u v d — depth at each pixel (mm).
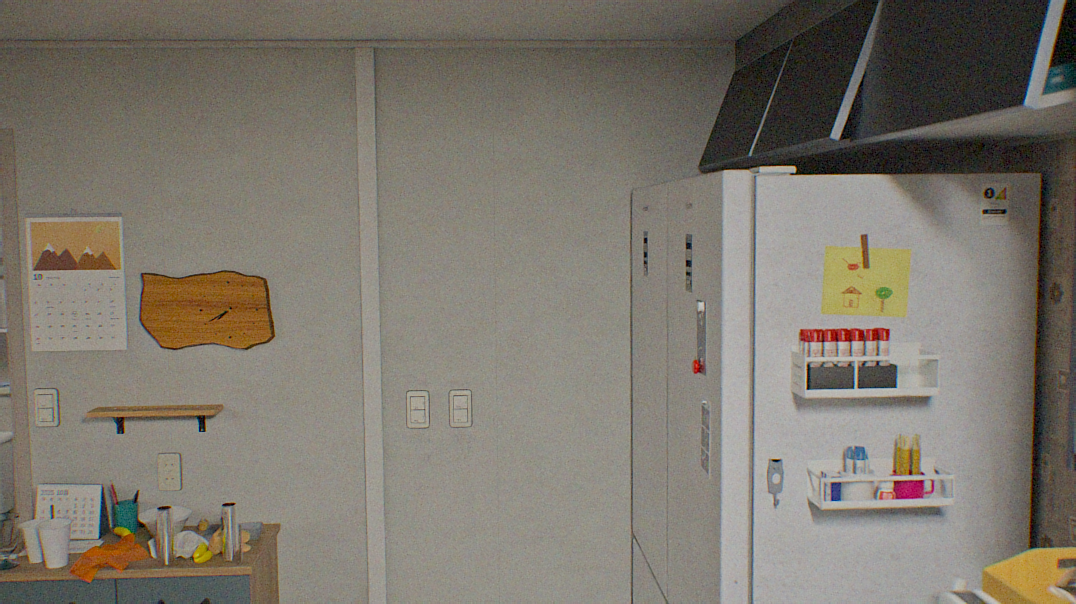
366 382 3239
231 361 3231
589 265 3269
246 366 3235
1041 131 1943
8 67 3116
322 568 3304
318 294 3228
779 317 2031
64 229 3163
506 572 3340
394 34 3061
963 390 2065
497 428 3297
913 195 2025
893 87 1868
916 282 2040
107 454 3233
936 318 2049
